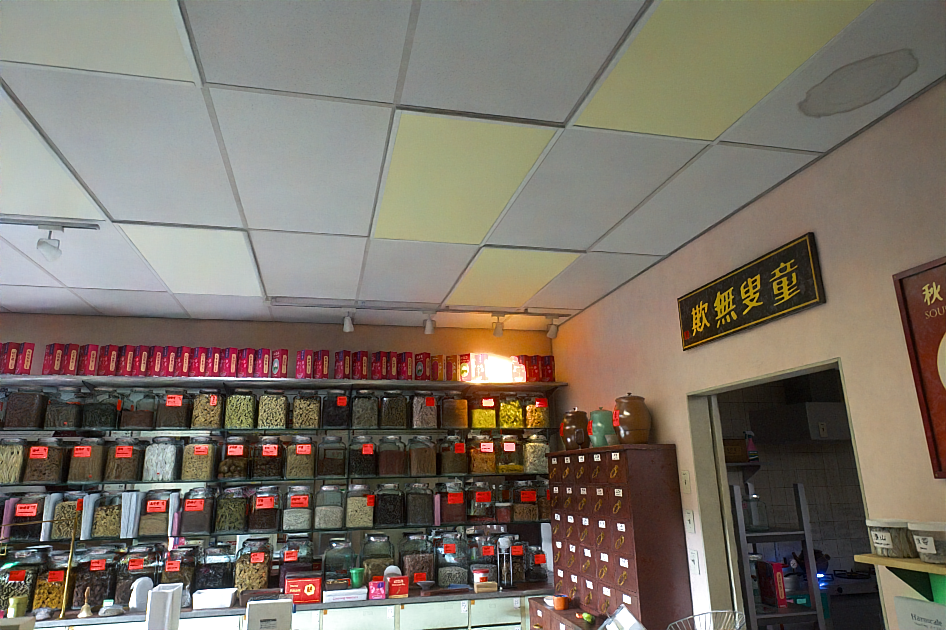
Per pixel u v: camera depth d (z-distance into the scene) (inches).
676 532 131.46
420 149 93.49
